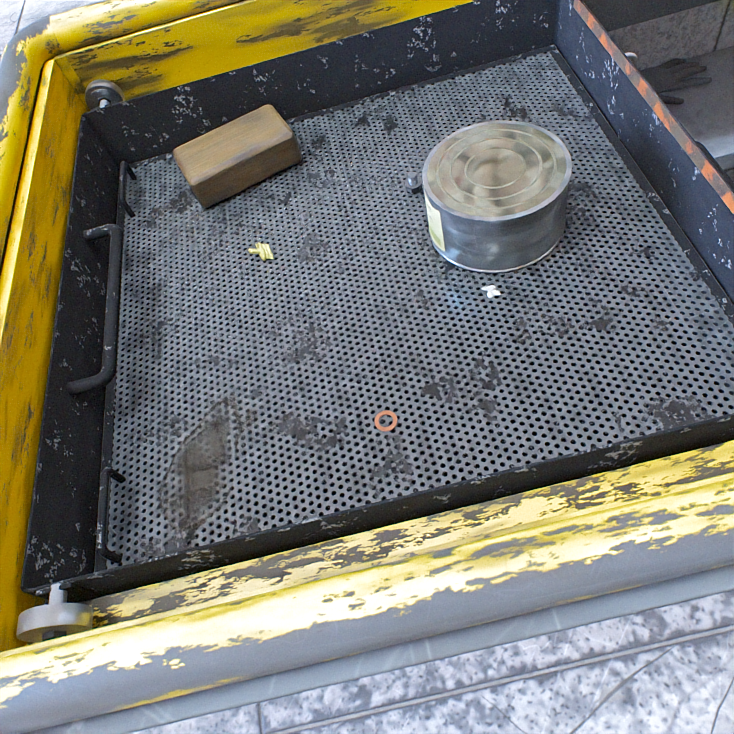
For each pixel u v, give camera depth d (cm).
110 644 34.5
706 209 59.3
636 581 32.5
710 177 57.1
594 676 32.9
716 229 58.5
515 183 60.9
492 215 59.1
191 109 83.2
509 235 60.7
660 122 63.5
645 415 54.0
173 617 35.4
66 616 43.4
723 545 31.9
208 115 84.4
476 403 57.6
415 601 32.7
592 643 33.7
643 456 47.1
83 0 89.0
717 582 34.0
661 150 64.7
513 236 60.9
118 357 68.6
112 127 83.2
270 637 33.0
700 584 34.1
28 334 58.1
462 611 32.6
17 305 57.6
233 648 33.1
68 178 74.9
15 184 65.2
